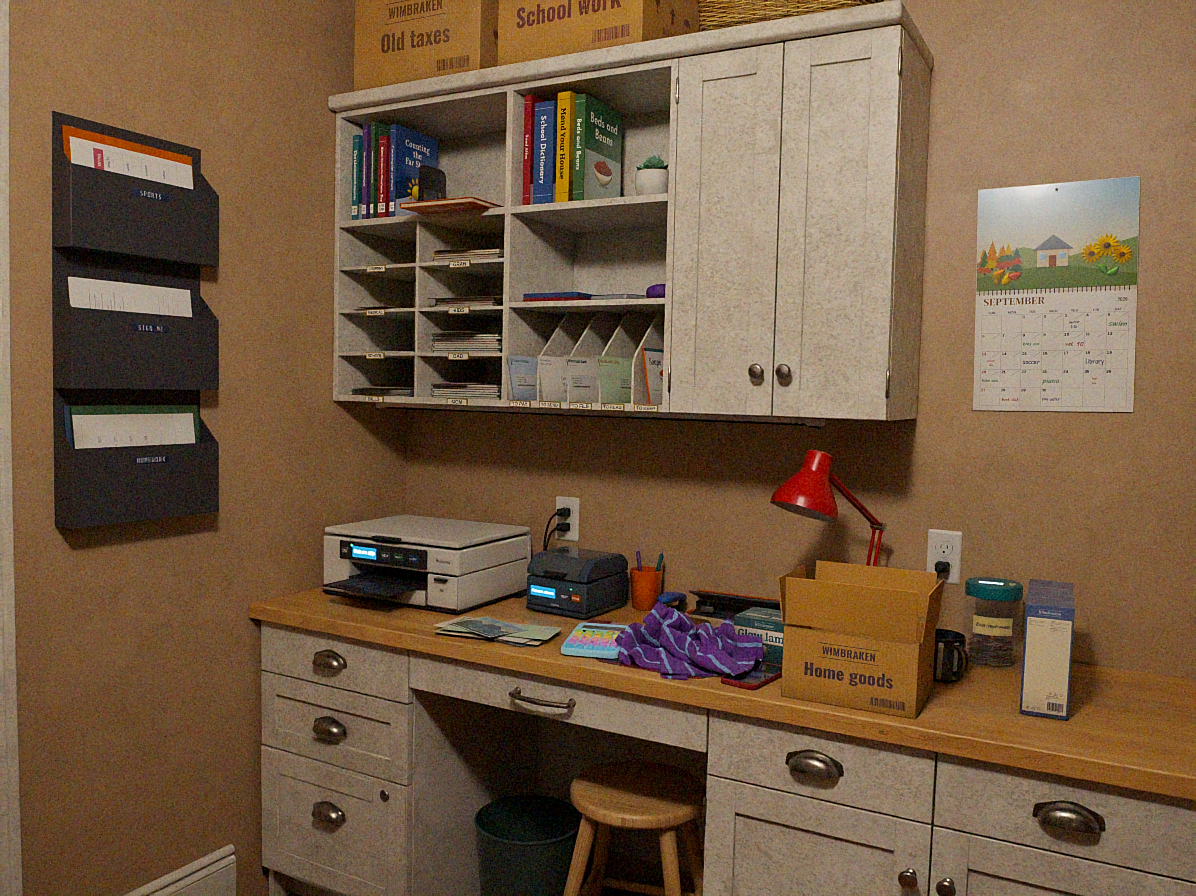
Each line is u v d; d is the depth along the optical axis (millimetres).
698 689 1728
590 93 2198
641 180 2090
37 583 1838
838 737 1628
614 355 2172
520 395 2239
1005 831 1503
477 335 2291
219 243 2167
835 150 1846
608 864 2505
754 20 1931
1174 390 1838
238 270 2218
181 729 2144
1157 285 1844
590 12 2074
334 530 2389
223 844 2262
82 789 1939
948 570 2045
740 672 1770
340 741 2204
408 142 2434
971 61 1989
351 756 2179
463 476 2677
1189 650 1845
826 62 1839
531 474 2567
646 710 1805
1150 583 1873
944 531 2055
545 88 2169
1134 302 1861
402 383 2711
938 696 1706
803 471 1900
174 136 2049
